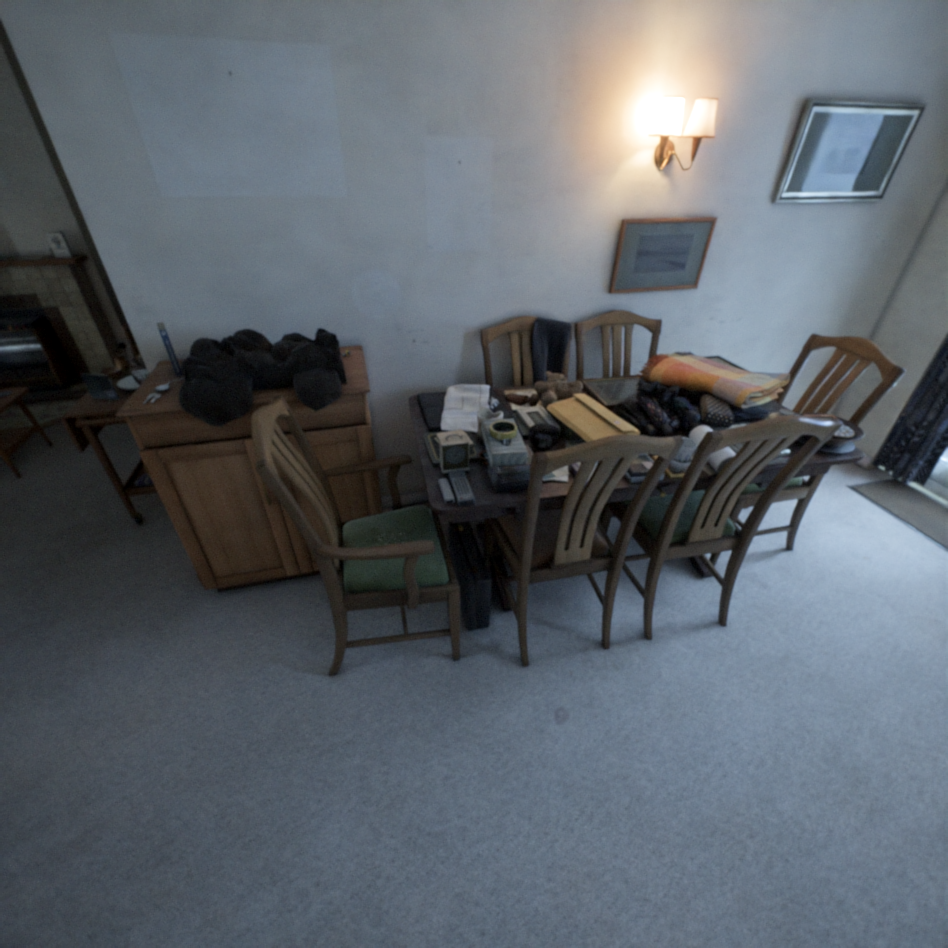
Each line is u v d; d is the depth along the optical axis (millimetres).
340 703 1707
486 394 2093
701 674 1810
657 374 2164
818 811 1429
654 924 1216
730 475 1581
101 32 1411
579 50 1731
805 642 1933
